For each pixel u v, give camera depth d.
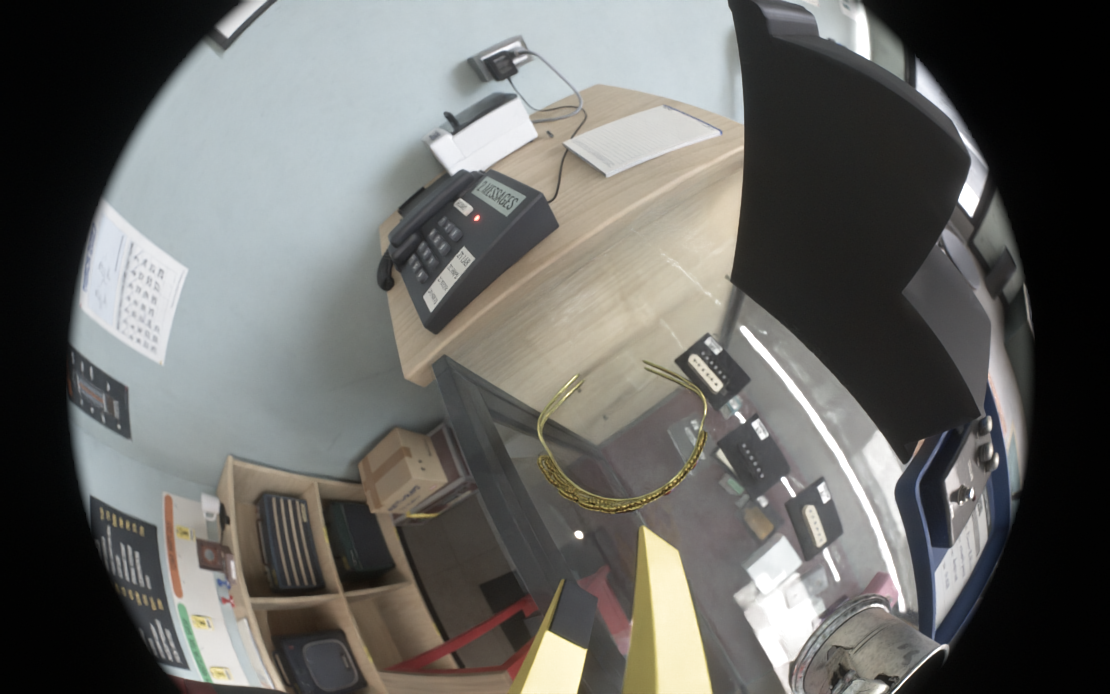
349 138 0.366
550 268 0.320
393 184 0.498
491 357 0.390
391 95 0.341
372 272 0.632
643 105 0.379
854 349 0.133
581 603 0.119
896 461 0.621
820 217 0.101
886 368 0.108
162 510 0.348
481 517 1.244
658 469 0.910
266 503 0.800
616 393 0.723
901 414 0.106
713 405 0.421
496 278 0.323
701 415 0.913
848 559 0.524
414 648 1.024
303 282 0.533
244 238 0.359
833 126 0.054
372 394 0.943
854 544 0.616
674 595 0.078
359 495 1.335
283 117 0.241
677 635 0.060
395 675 0.332
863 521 0.630
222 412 0.575
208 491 0.671
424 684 0.312
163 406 0.365
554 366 0.485
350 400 0.904
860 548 0.594
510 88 0.435
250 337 0.519
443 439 1.213
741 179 0.326
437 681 0.309
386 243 0.493
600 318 0.442
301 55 0.158
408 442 1.078
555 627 0.101
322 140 0.334
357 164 0.419
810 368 0.926
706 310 0.617
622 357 0.584
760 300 0.206
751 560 0.668
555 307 0.375
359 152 0.402
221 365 0.493
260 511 0.797
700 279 0.496
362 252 0.578
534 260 0.319
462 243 0.313
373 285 0.660
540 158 0.402
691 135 0.300
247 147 0.230
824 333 0.156
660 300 0.486
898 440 0.116
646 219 0.323
